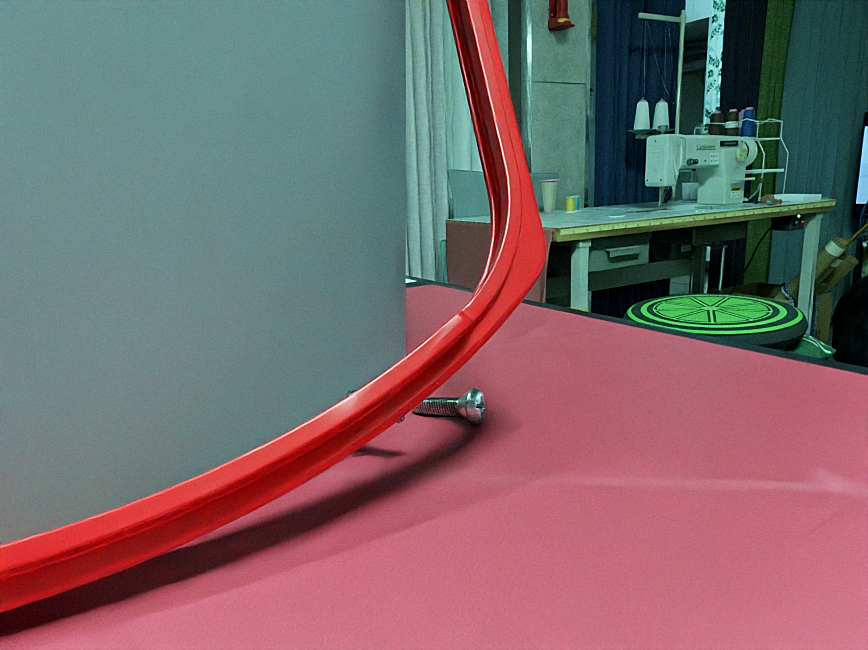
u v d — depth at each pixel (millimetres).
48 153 114
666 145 2163
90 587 130
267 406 155
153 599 125
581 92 2590
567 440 190
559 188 2620
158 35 121
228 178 136
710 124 2634
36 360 120
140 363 131
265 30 137
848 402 212
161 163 125
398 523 149
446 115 2468
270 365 153
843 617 114
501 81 198
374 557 136
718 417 203
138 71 120
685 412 209
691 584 124
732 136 2324
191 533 126
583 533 142
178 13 122
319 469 137
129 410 132
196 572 133
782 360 259
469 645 110
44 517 127
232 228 139
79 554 119
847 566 128
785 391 224
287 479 134
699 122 8931
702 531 141
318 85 152
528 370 258
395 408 147
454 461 179
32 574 116
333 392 174
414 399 150
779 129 3475
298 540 143
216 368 142
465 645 110
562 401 222
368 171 177
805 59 3279
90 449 129
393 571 131
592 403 219
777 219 2382
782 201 2283
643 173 2887
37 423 123
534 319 346
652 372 250
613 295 2934
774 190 3545
